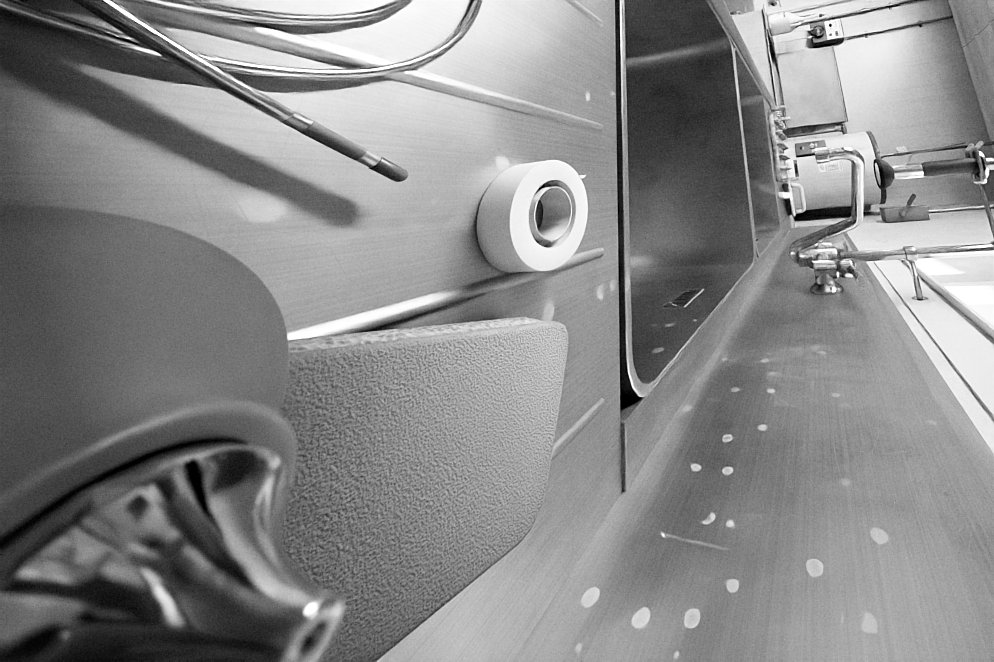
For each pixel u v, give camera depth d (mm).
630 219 823
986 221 1586
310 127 101
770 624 146
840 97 2980
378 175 124
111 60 79
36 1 72
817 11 3267
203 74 85
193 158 88
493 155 170
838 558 170
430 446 100
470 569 105
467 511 107
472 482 109
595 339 220
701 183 800
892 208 1897
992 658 130
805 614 149
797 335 433
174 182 84
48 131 71
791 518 193
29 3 70
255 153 98
